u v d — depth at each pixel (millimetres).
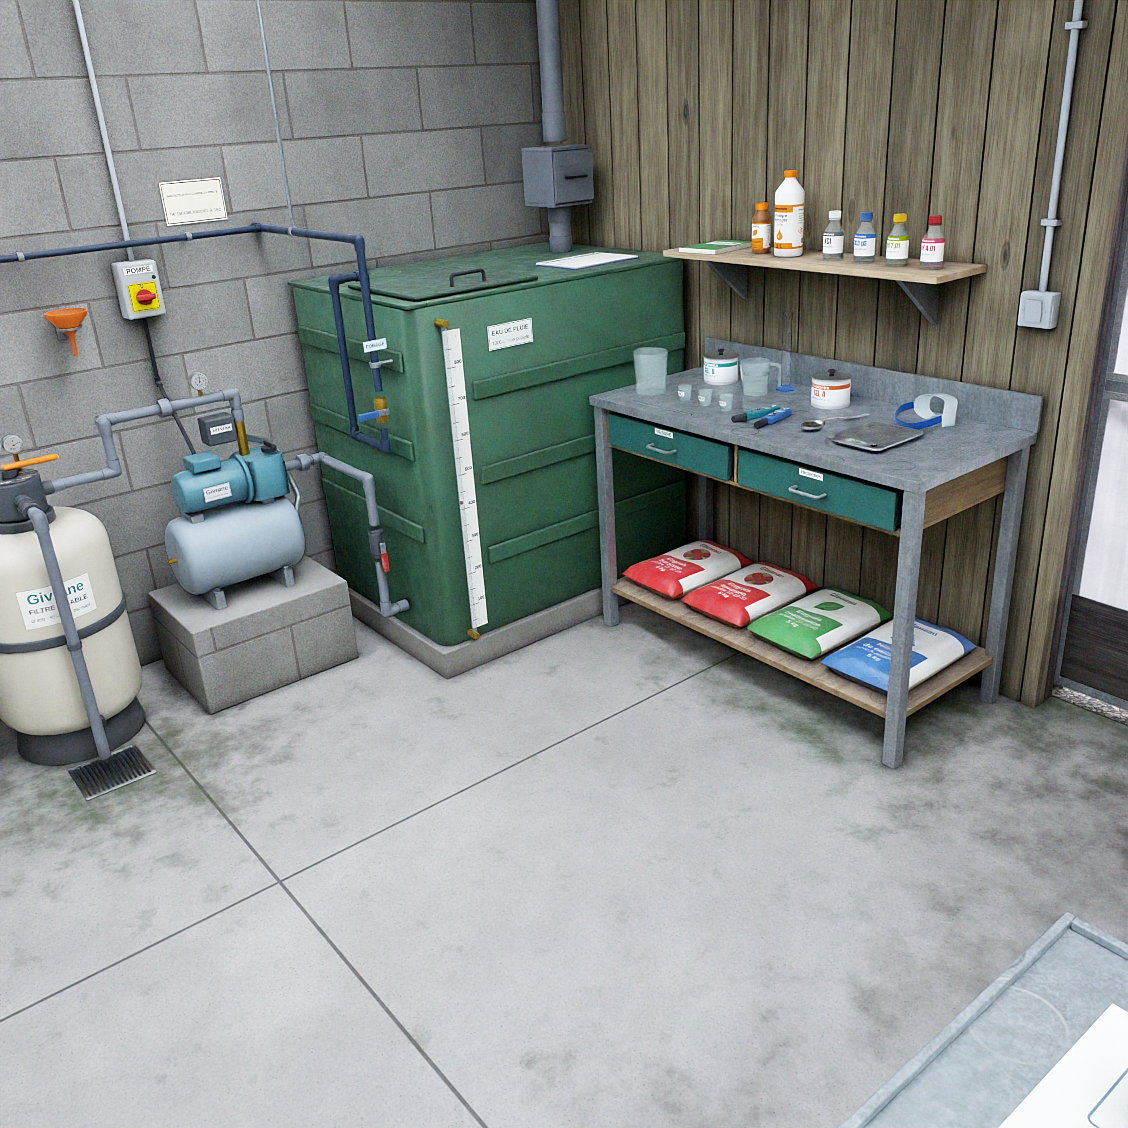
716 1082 2010
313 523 3955
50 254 3077
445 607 3426
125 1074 2101
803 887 2487
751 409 3207
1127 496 2858
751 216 3426
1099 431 2864
